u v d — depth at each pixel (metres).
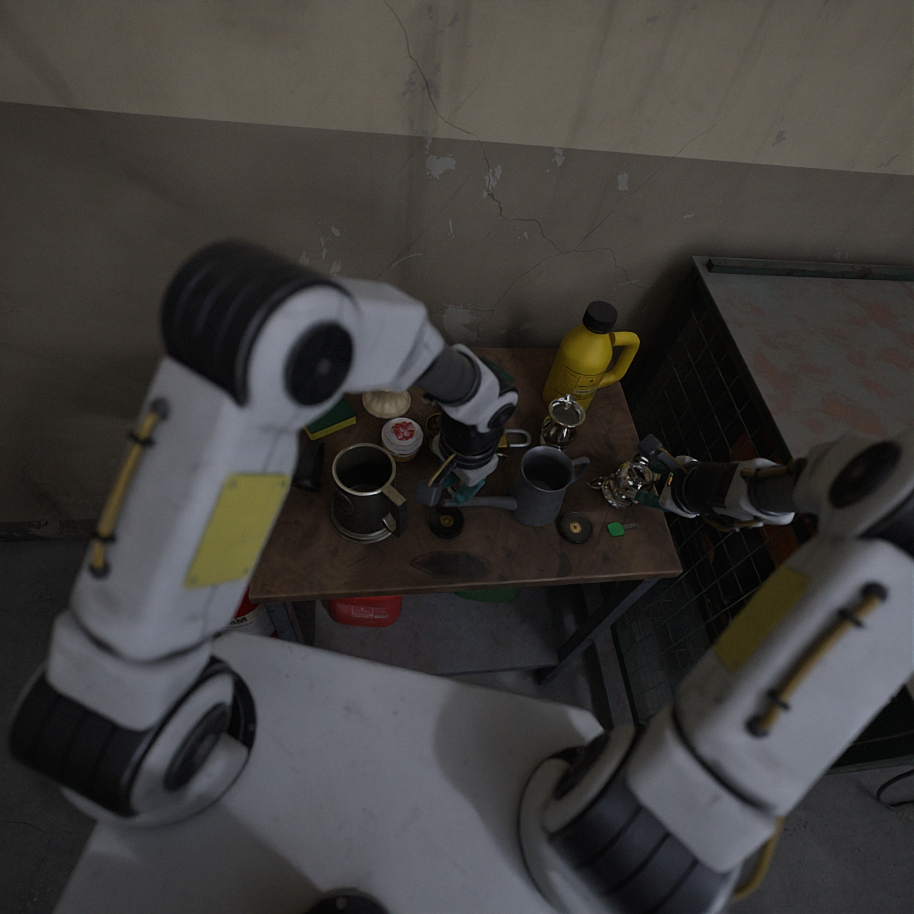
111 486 1.395
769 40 0.739
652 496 0.828
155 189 0.806
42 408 1.143
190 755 0.377
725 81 0.774
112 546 0.331
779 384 0.826
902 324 0.947
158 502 0.317
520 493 0.866
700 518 1.283
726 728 0.339
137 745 0.340
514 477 0.898
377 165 0.815
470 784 0.491
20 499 1.396
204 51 0.678
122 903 0.419
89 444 1.253
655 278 1.049
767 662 0.337
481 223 0.913
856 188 0.938
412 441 0.907
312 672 0.523
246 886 0.434
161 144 0.758
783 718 0.335
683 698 0.372
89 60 0.673
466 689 0.533
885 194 0.955
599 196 0.897
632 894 0.351
